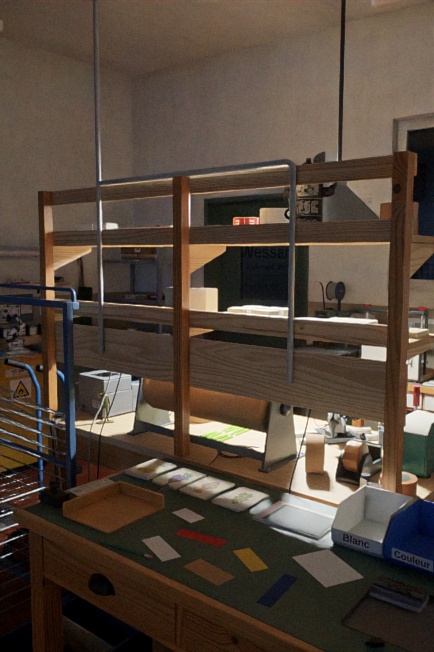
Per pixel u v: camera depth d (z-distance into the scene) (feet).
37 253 16.810
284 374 6.476
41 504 5.959
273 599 4.323
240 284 17.933
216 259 18.080
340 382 6.054
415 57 13.470
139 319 7.847
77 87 17.666
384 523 5.527
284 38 15.550
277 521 5.541
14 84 16.132
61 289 8.277
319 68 14.989
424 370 12.150
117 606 5.111
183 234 7.089
